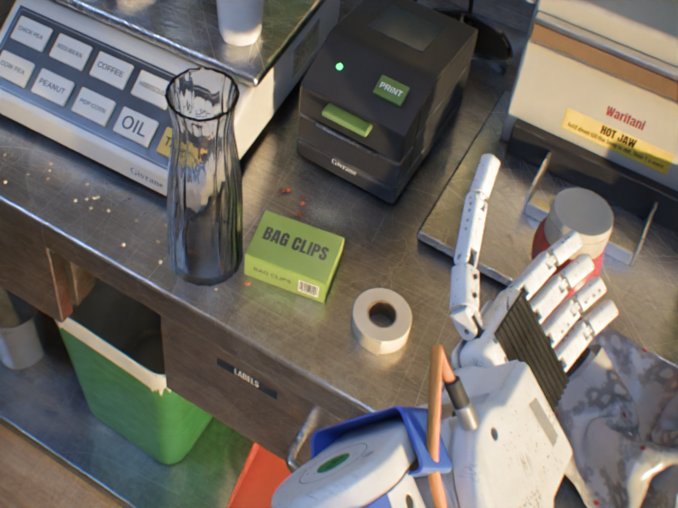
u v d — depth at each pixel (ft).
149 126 3.138
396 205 3.234
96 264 3.050
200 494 4.701
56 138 3.285
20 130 3.383
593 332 2.318
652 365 2.765
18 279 3.499
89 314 4.733
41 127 3.293
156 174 3.101
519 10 3.900
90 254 3.032
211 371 3.096
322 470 1.589
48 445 4.836
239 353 2.885
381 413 1.664
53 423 4.923
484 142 3.381
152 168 3.107
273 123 3.484
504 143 3.383
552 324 2.245
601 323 2.320
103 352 4.227
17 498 5.455
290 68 3.429
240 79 3.113
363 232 3.141
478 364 1.989
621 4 2.895
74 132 3.209
